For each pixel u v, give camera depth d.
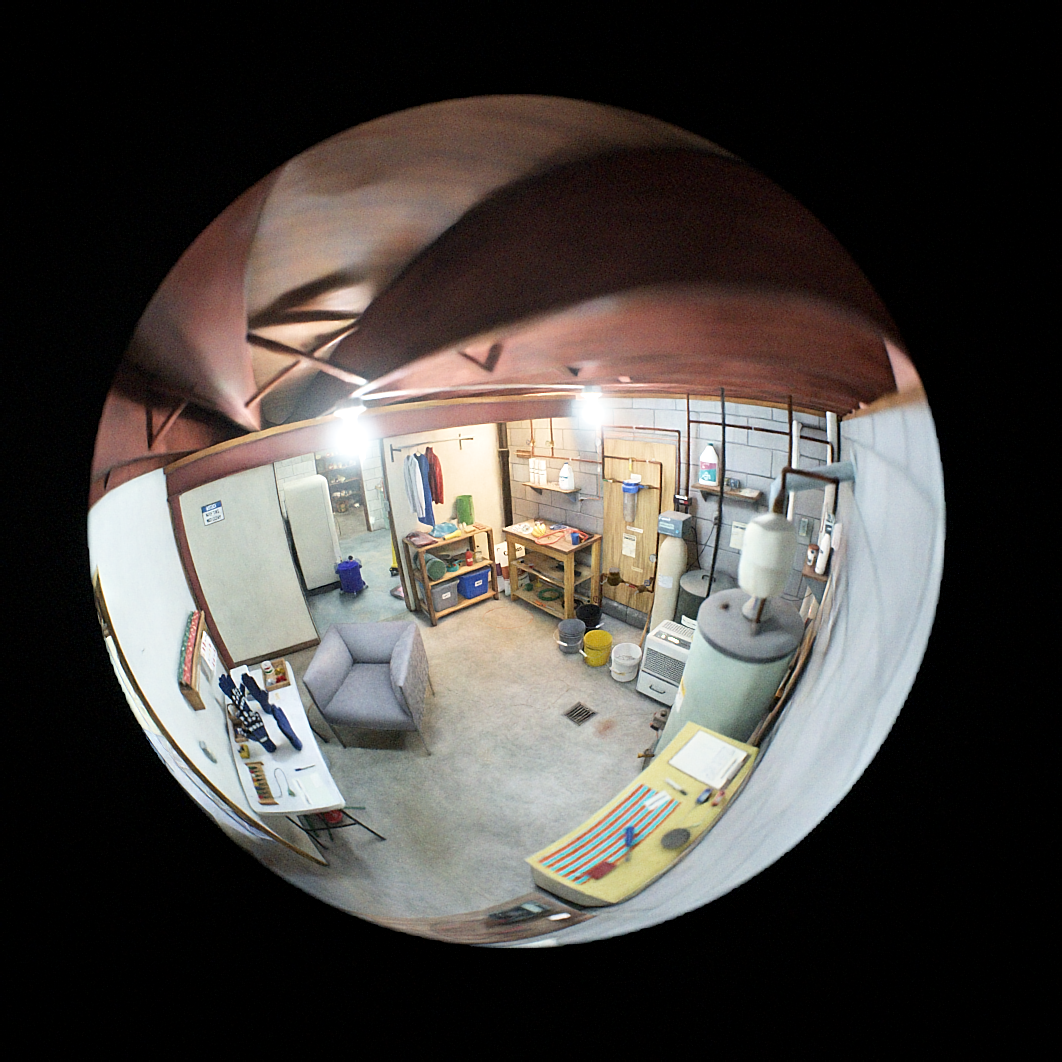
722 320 0.494
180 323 0.076
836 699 0.282
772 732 0.938
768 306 0.396
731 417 2.071
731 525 2.286
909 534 0.133
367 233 0.354
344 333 0.799
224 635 2.352
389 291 0.641
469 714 2.339
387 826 1.254
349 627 2.258
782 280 0.135
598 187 0.213
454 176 0.236
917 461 0.088
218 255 0.078
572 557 3.142
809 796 0.098
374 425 2.139
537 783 1.694
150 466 0.822
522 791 1.635
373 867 0.832
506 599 3.997
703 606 1.380
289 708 1.371
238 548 2.439
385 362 0.719
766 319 0.415
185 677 0.712
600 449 3.105
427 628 3.485
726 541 2.341
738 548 2.260
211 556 2.228
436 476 3.233
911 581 0.100
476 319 0.434
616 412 2.861
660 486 2.587
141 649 0.380
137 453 0.328
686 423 2.383
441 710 2.375
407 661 1.920
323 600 4.032
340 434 2.003
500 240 0.351
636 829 0.693
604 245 0.252
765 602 1.147
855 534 0.623
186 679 0.708
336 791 0.923
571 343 0.806
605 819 0.774
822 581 1.243
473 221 0.374
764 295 0.169
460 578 3.775
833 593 0.895
